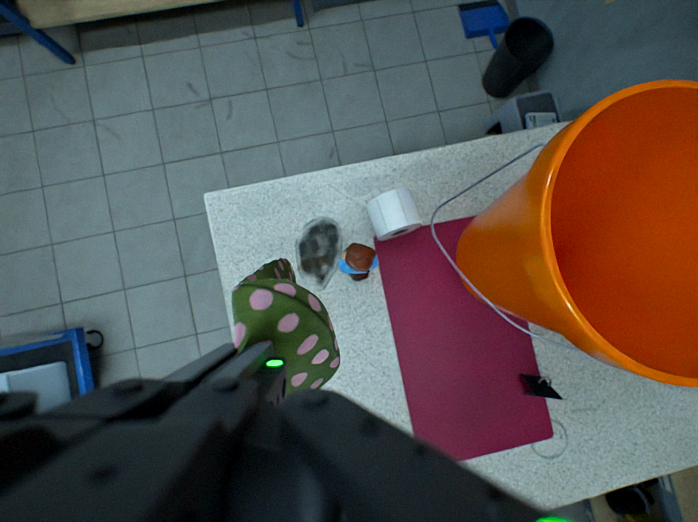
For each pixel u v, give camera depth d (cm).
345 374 47.5
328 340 11.5
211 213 48.1
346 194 49.6
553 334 49.9
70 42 144.0
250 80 147.8
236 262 47.8
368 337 48.1
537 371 49.1
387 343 48.2
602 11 110.3
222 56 147.9
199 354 136.9
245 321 9.1
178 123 144.1
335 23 152.6
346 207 49.5
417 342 48.3
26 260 135.5
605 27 110.5
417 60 153.7
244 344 8.7
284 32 150.6
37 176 138.5
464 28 155.0
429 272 49.3
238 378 5.9
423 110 151.9
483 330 49.1
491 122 146.5
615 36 107.7
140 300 137.1
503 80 141.3
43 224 137.1
